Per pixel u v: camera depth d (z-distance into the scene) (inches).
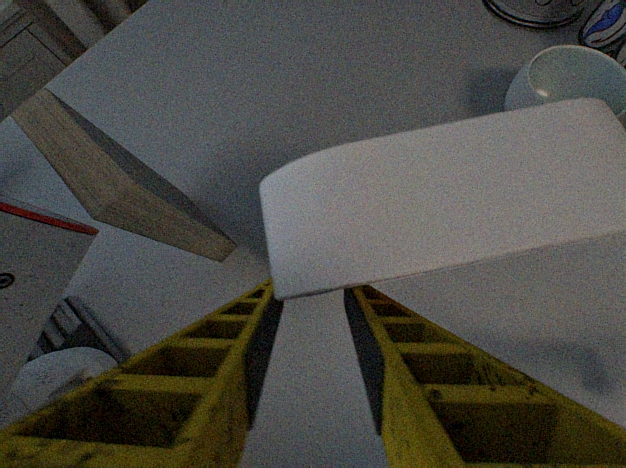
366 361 2.30
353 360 10.16
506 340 9.88
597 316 9.84
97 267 12.41
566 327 9.82
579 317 9.89
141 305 11.62
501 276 10.64
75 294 12.08
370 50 15.27
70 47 36.72
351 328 3.22
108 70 16.83
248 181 13.16
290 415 9.75
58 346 10.19
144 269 12.16
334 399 9.79
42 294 5.11
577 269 10.44
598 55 10.39
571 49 10.65
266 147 13.72
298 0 17.31
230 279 11.64
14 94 37.03
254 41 16.41
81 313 11.31
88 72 16.96
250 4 17.64
